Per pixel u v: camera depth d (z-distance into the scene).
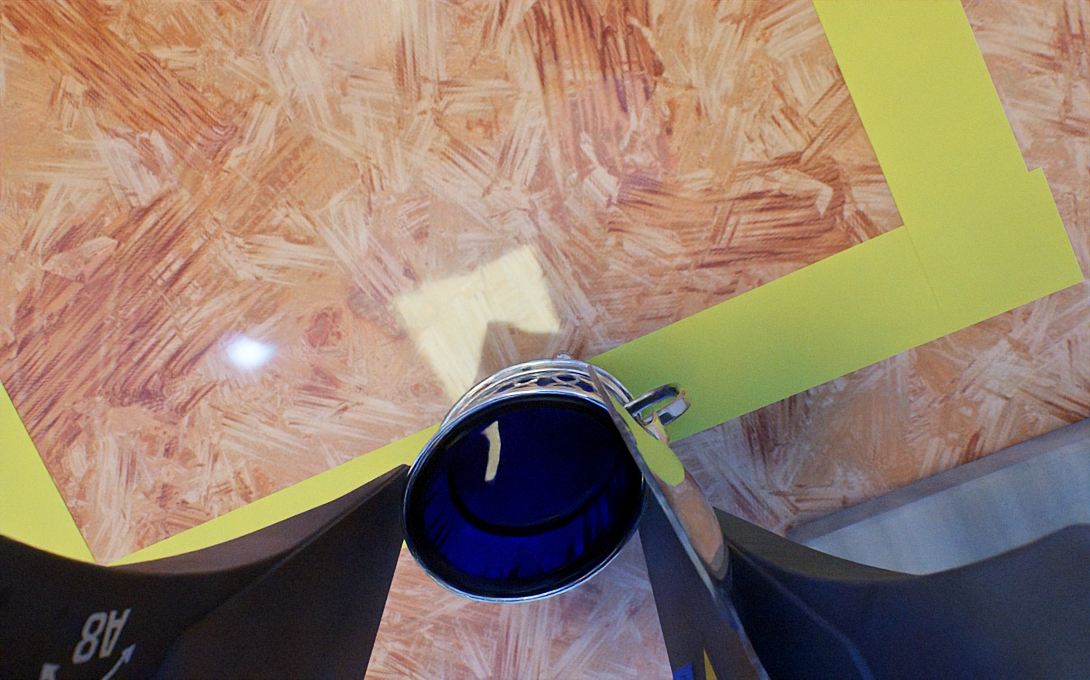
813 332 0.151
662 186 0.152
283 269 0.166
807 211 0.148
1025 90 0.140
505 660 0.172
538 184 0.155
